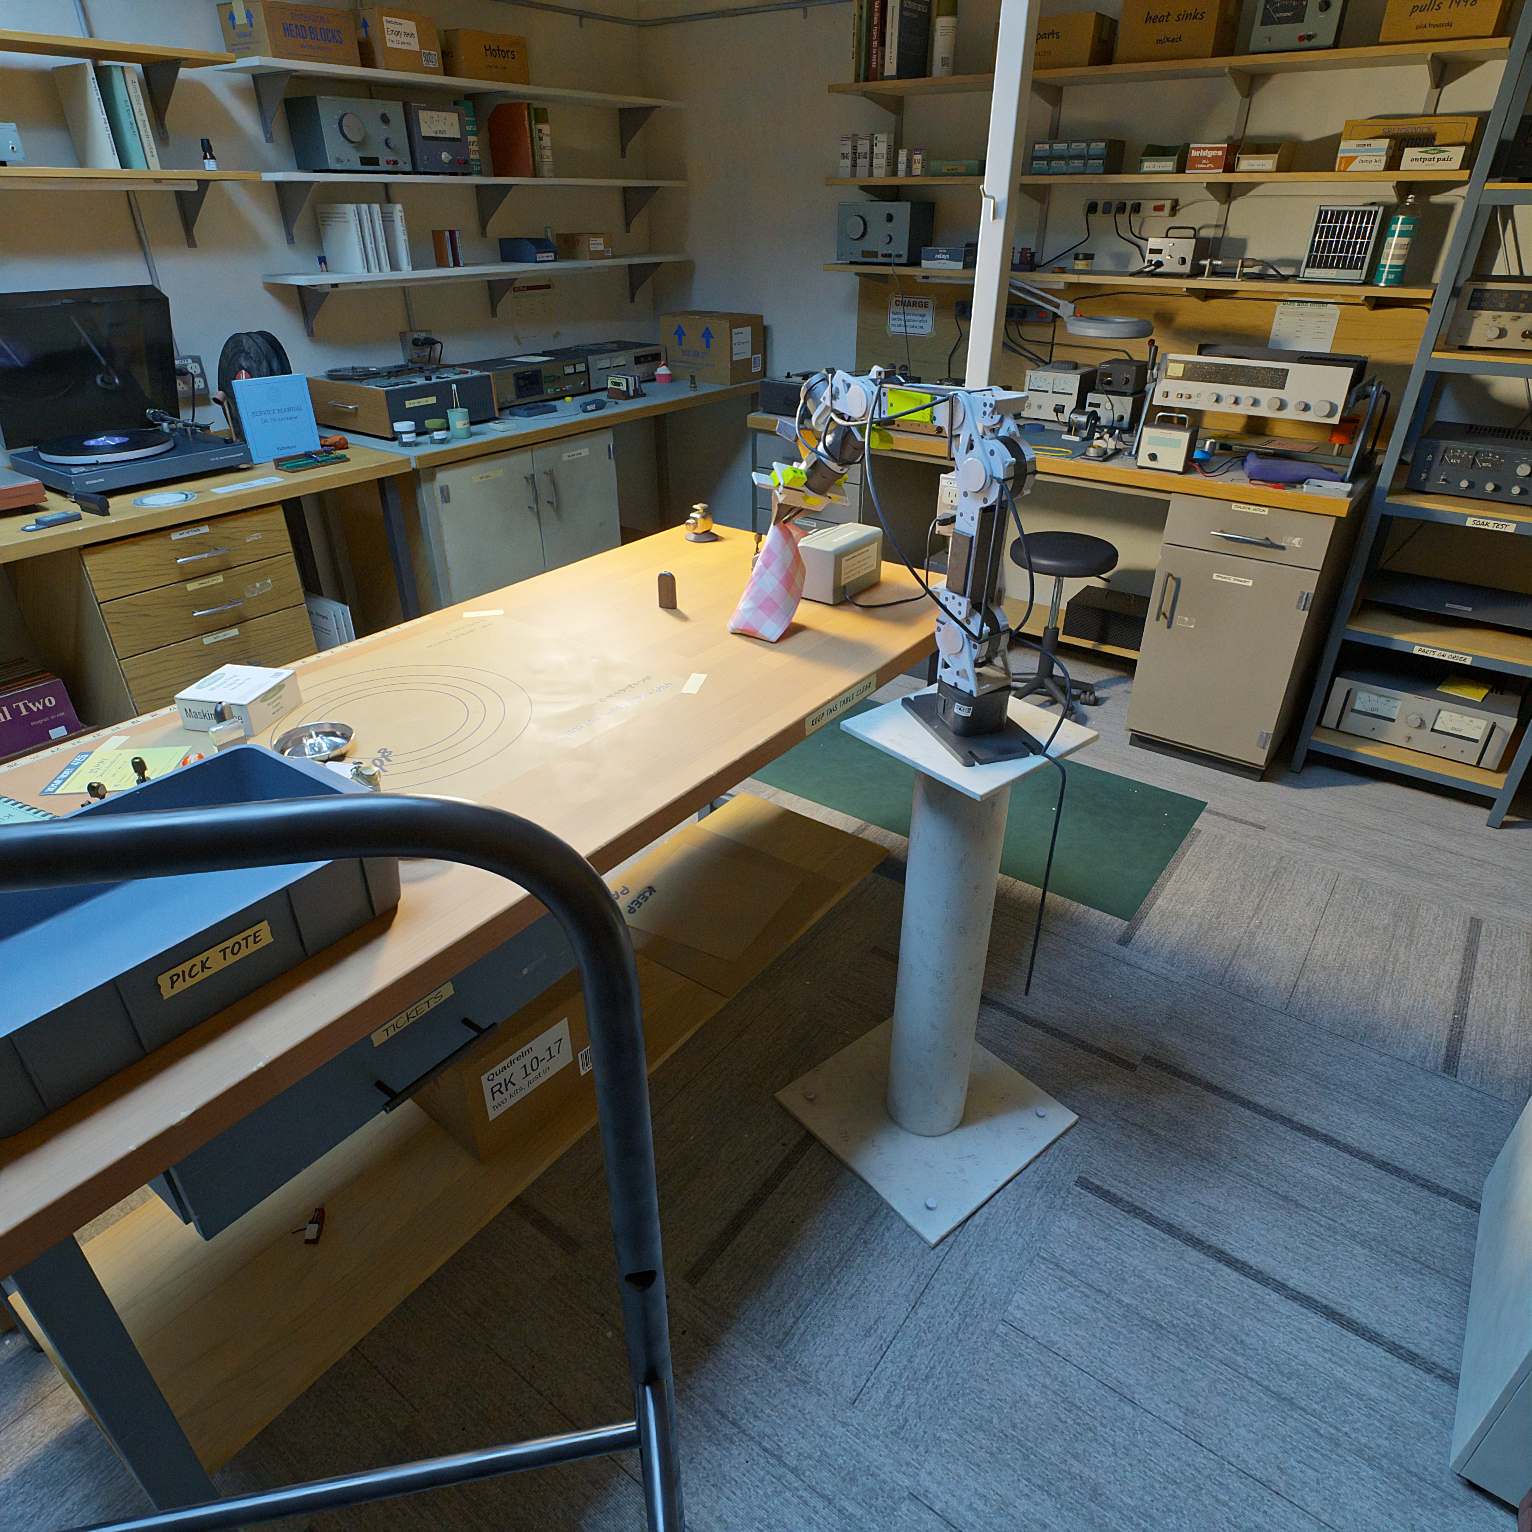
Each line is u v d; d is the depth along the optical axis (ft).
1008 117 4.810
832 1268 5.217
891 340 12.055
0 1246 2.302
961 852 4.866
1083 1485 4.338
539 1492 4.312
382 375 9.955
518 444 10.153
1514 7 7.888
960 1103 5.868
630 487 14.795
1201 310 9.958
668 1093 6.237
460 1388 4.689
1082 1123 6.037
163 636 7.963
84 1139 2.524
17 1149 2.497
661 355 12.995
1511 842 8.682
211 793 3.608
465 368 11.191
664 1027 5.753
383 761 4.219
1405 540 9.687
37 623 8.576
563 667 5.067
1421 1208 5.530
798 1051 6.545
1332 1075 6.370
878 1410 4.605
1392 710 9.186
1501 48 7.411
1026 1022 6.778
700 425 14.439
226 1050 2.788
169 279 9.132
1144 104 9.622
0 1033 2.398
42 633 8.605
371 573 10.955
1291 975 7.191
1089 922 7.716
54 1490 4.317
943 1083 5.680
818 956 7.366
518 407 11.061
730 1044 6.599
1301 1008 6.897
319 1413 4.592
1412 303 8.943
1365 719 9.338
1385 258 8.402
